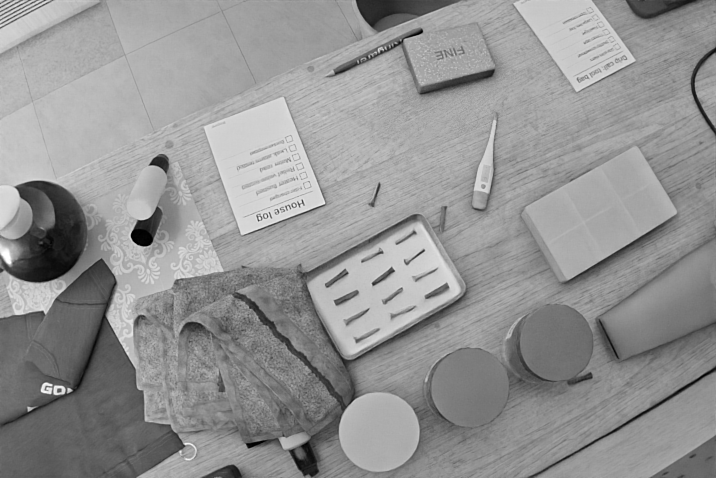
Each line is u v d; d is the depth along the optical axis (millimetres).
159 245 792
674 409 700
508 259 789
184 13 1862
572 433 745
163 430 745
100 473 733
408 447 649
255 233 796
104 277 778
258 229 795
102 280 777
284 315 720
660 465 541
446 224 798
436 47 820
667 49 852
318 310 773
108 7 1871
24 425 744
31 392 740
